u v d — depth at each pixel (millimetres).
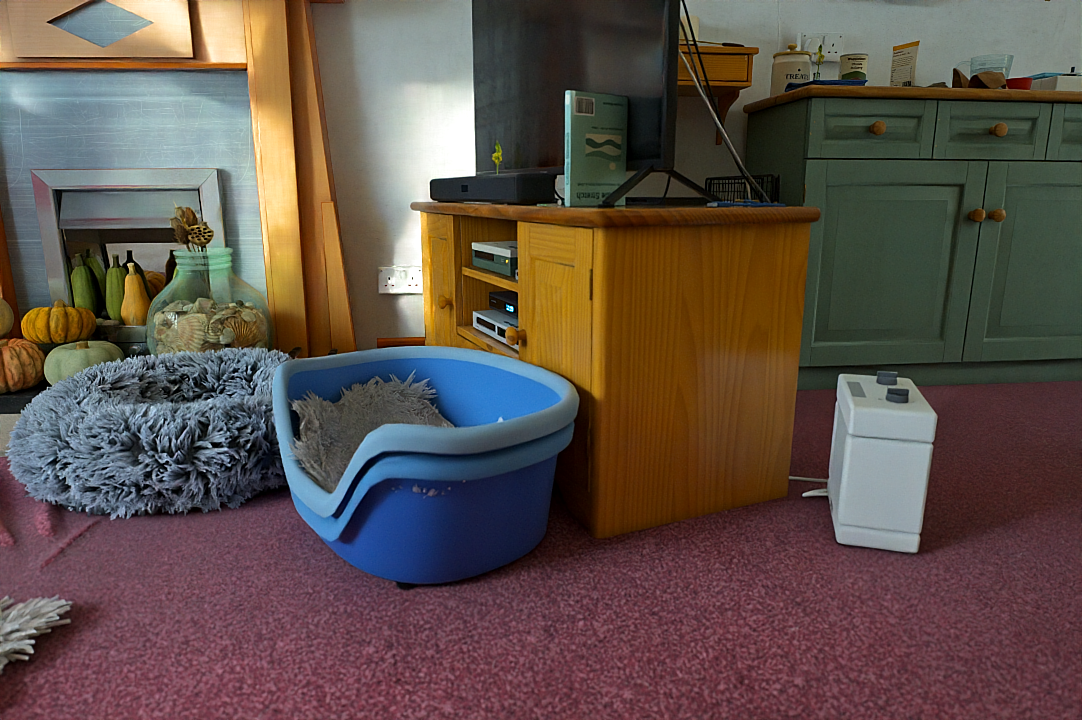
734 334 1204
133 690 816
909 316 2005
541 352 1311
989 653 877
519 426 967
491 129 1855
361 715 779
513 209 1308
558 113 1485
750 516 1257
